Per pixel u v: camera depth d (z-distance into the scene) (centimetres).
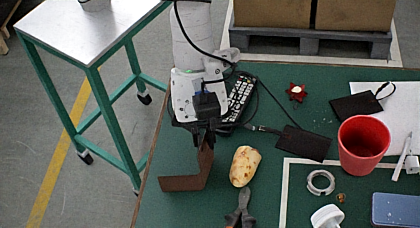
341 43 229.3
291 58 225.3
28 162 200.1
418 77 111.8
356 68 115.6
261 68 118.7
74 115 215.3
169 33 246.2
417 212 87.7
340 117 105.2
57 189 189.7
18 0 265.0
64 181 192.0
